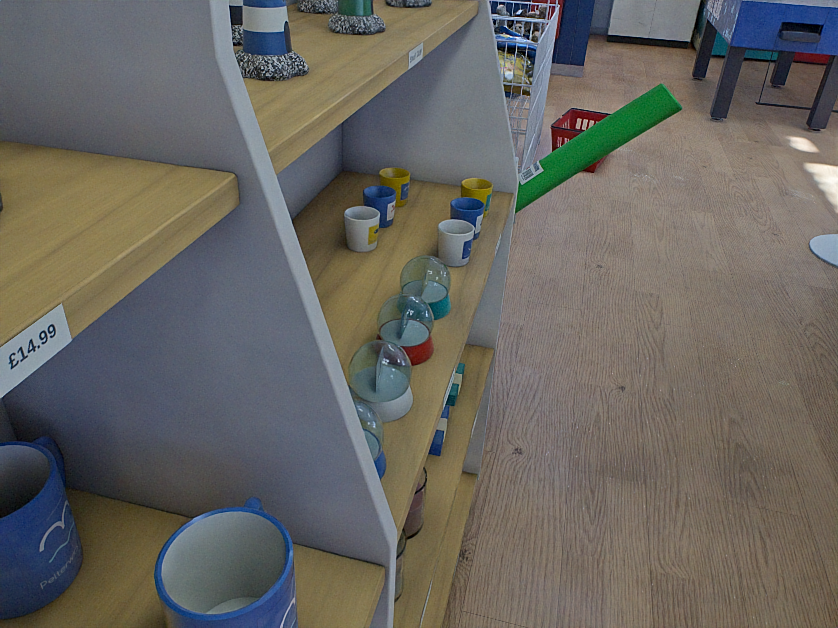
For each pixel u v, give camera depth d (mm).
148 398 480
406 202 1098
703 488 1678
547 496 1633
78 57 356
